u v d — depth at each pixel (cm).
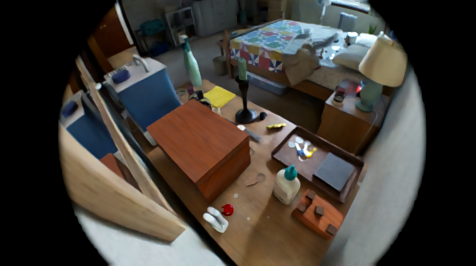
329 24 366.4
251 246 37.9
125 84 44.5
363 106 107.0
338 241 53.2
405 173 35.6
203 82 89.2
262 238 39.0
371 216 41.3
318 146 55.2
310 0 358.1
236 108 72.3
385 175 49.6
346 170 47.0
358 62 137.1
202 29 411.5
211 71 288.2
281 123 61.9
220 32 443.4
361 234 39.9
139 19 329.2
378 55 77.2
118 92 42.5
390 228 27.7
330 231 33.6
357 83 139.2
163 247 15.5
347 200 40.5
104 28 367.5
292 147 55.8
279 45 194.2
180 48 385.6
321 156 52.5
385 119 102.9
